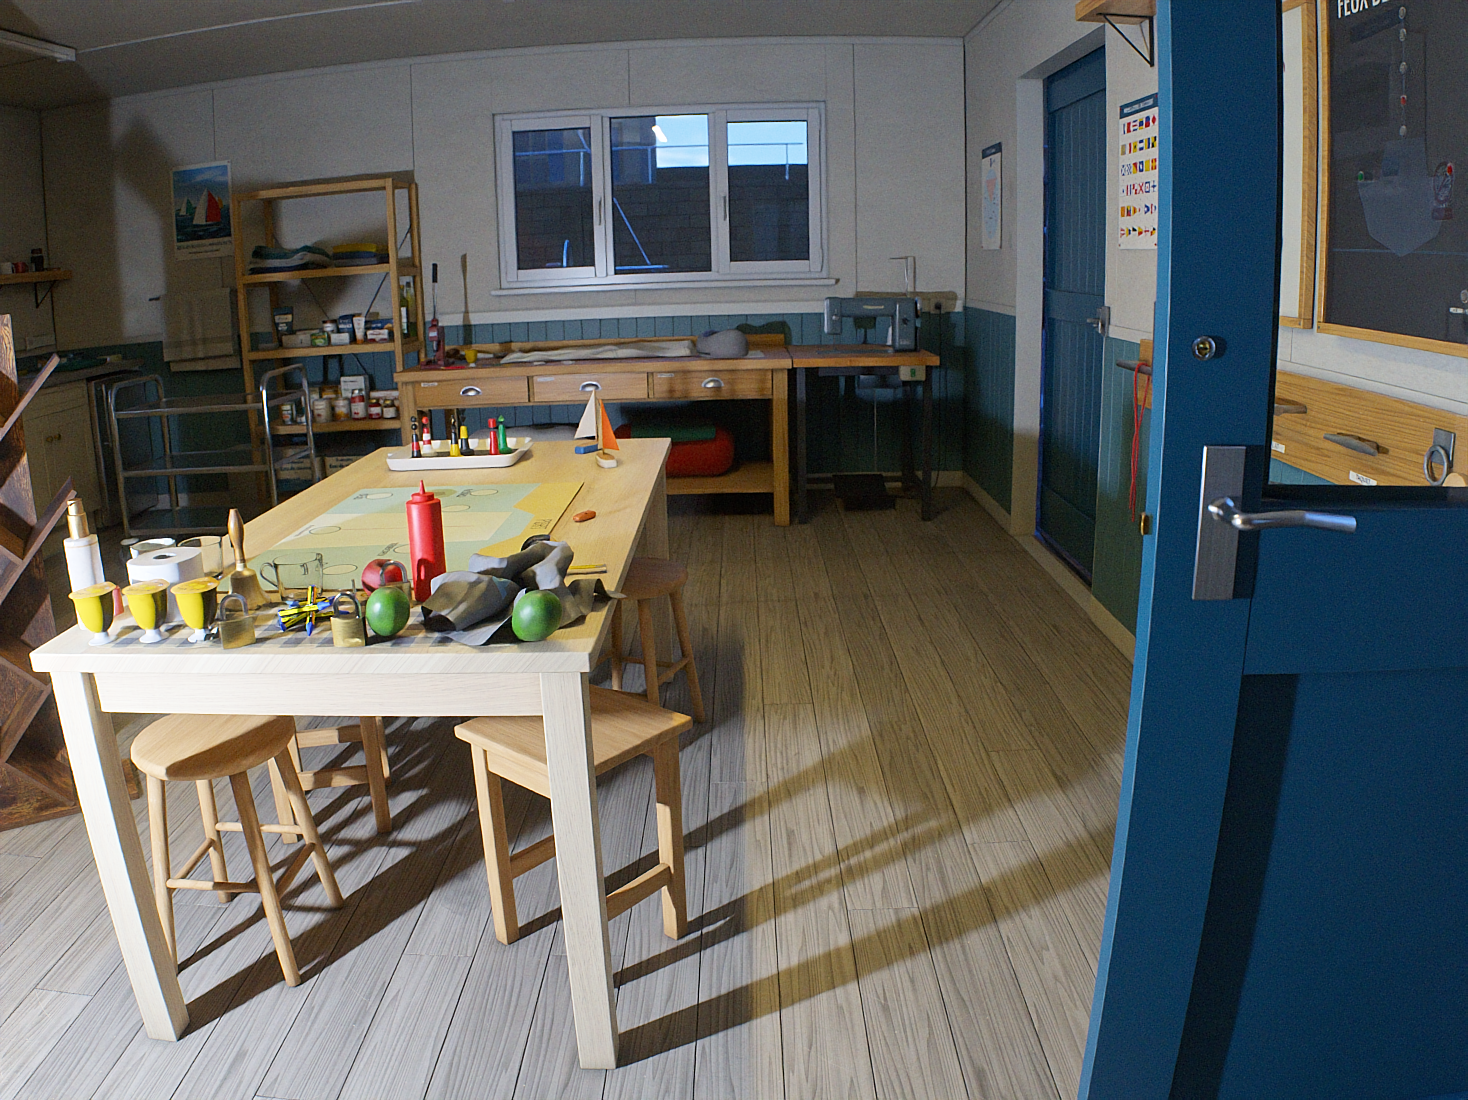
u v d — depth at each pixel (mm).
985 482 5413
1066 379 4479
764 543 4888
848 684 3255
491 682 1505
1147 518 995
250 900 2115
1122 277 3307
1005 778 2626
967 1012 1776
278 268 5273
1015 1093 1572
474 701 1512
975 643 3565
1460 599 979
